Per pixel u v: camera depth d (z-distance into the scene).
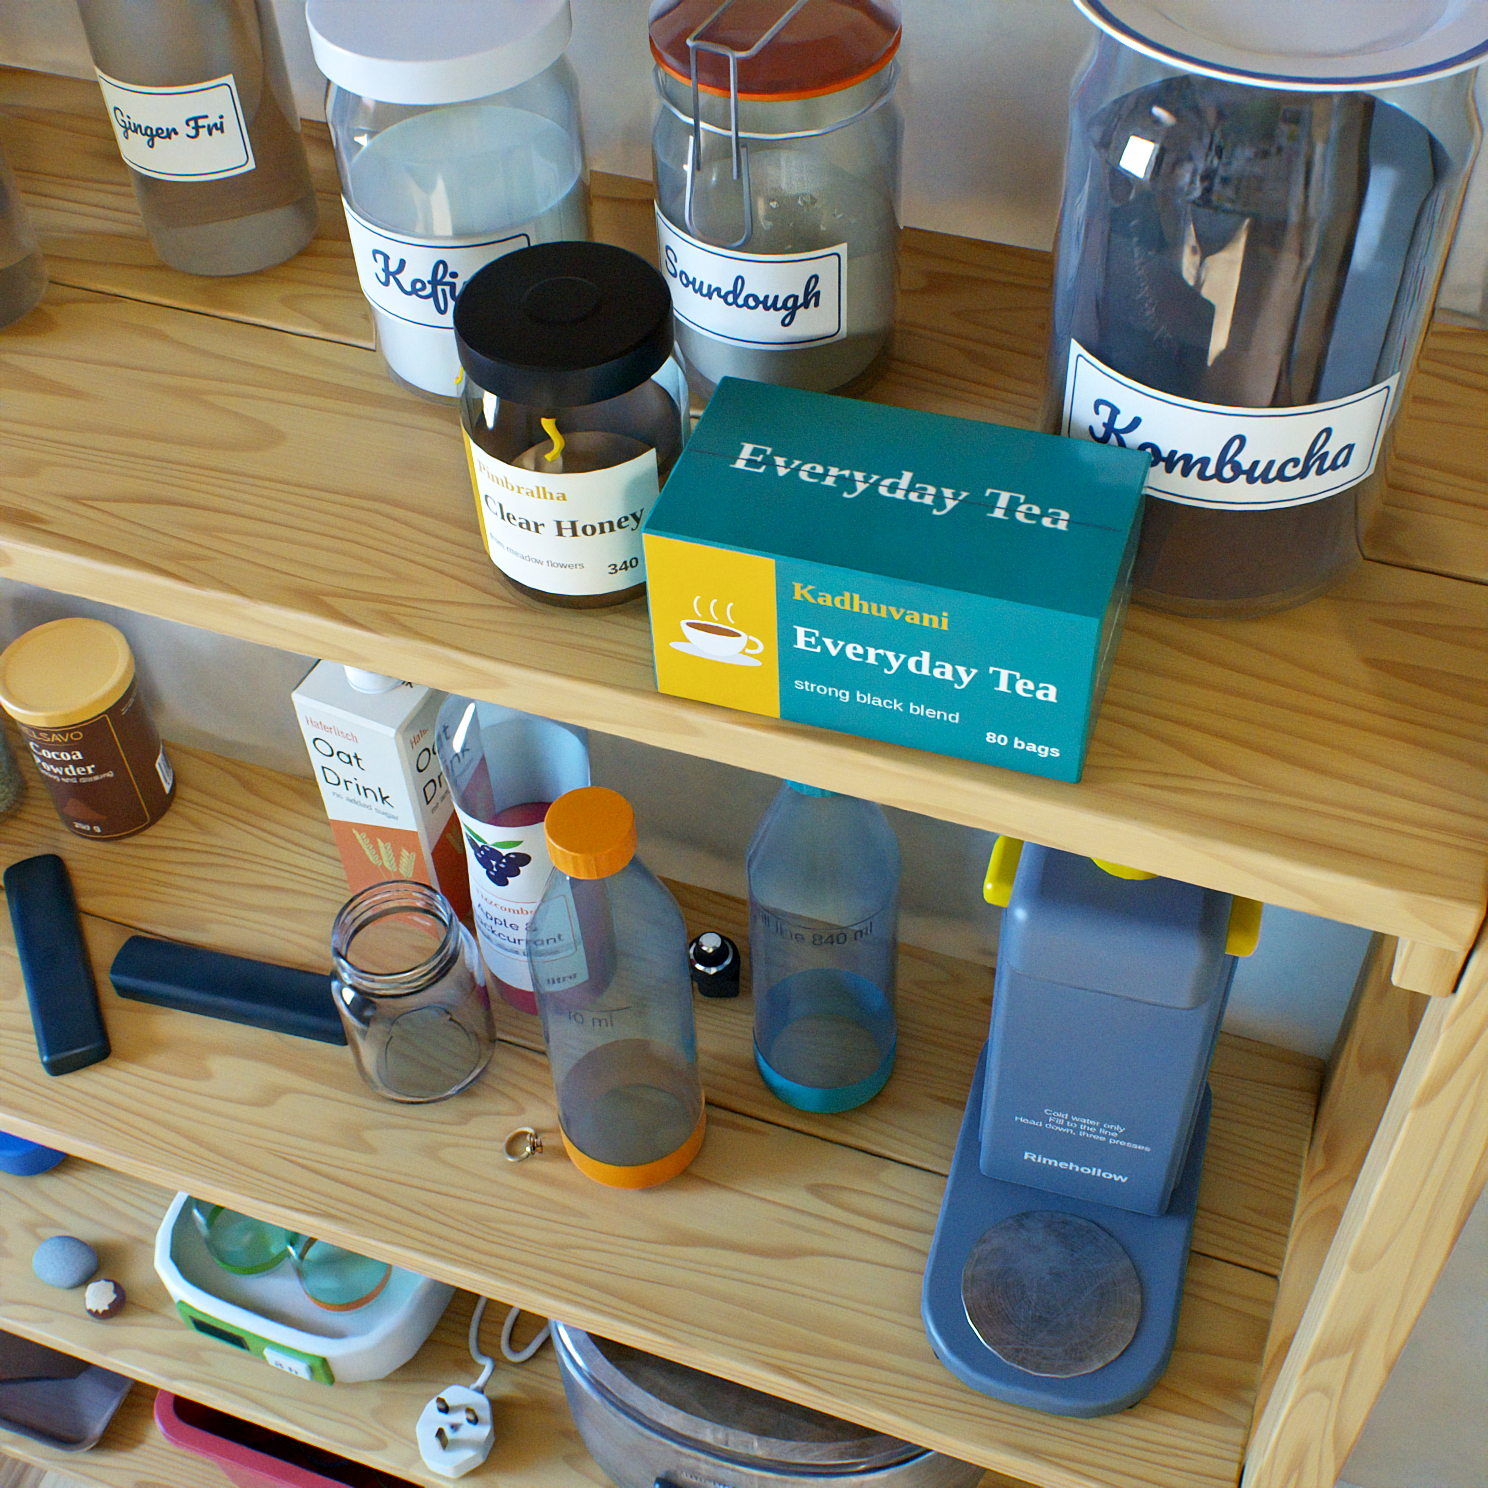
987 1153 1.033
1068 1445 0.981
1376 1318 0.764
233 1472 1.643
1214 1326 1.019
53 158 0.870
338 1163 1.100
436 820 1.130
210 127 0.751
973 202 0.829
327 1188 1.090
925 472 0.602
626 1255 1.057
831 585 0.581
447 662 0.663
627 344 0.595
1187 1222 1.032
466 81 0.641
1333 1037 1.154
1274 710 0.629
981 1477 1.301
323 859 1.244
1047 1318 0.998
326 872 1.237
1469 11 0.526
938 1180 1.080
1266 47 0.528
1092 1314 0.999
